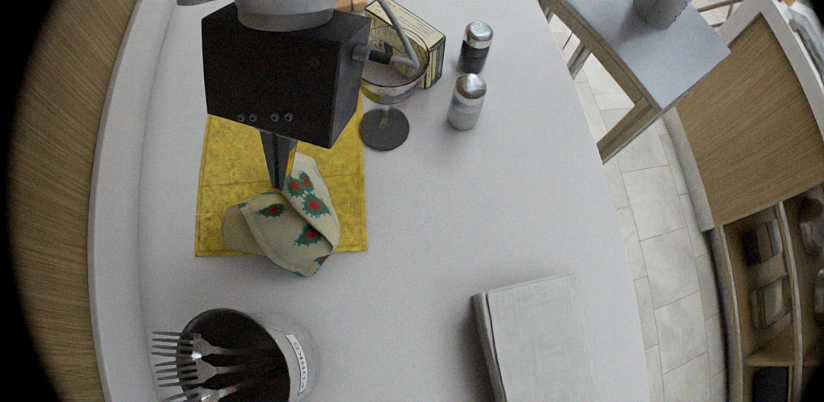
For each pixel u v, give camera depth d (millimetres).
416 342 411
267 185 448
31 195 218
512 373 353
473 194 464
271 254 376
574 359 358
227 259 422
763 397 1064
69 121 291
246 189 445
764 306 1112
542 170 479
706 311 1342
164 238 421
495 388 385
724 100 1159
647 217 1452
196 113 475
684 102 1417
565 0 606
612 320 428
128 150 413
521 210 462
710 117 1267
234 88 252
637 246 1413
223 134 464
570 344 364
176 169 449
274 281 419
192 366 270
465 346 412
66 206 281
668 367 1266
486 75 515
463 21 543
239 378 367
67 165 288
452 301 426
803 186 807
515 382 350
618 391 400
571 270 444
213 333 325
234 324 362
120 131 392
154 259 412
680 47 602
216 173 448
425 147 478
